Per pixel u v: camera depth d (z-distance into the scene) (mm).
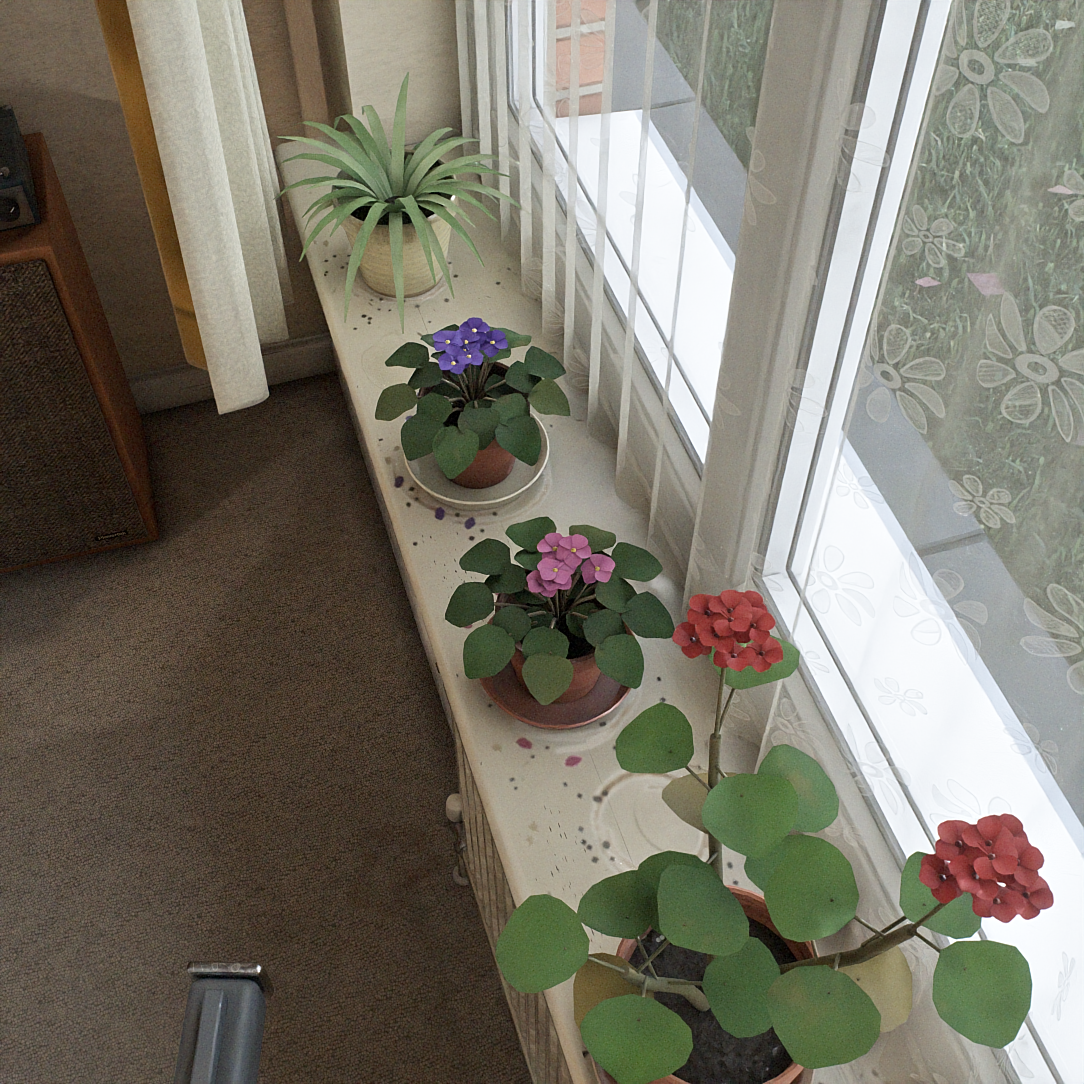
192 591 2049
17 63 1740
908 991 665
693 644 643
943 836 531
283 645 1990
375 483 2096
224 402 1291
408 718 1916
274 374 2289
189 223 1133
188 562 2082
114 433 1899
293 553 2094
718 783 676
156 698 1934
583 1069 849
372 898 1752
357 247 1164
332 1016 1658
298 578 2065
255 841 1800
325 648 1987
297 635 2001
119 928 1725
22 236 1639
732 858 936
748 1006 676
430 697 1938
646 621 944
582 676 966
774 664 700
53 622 2013
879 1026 603
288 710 1923
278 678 1956
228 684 1949
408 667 1968
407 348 1109
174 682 1950
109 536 2044
